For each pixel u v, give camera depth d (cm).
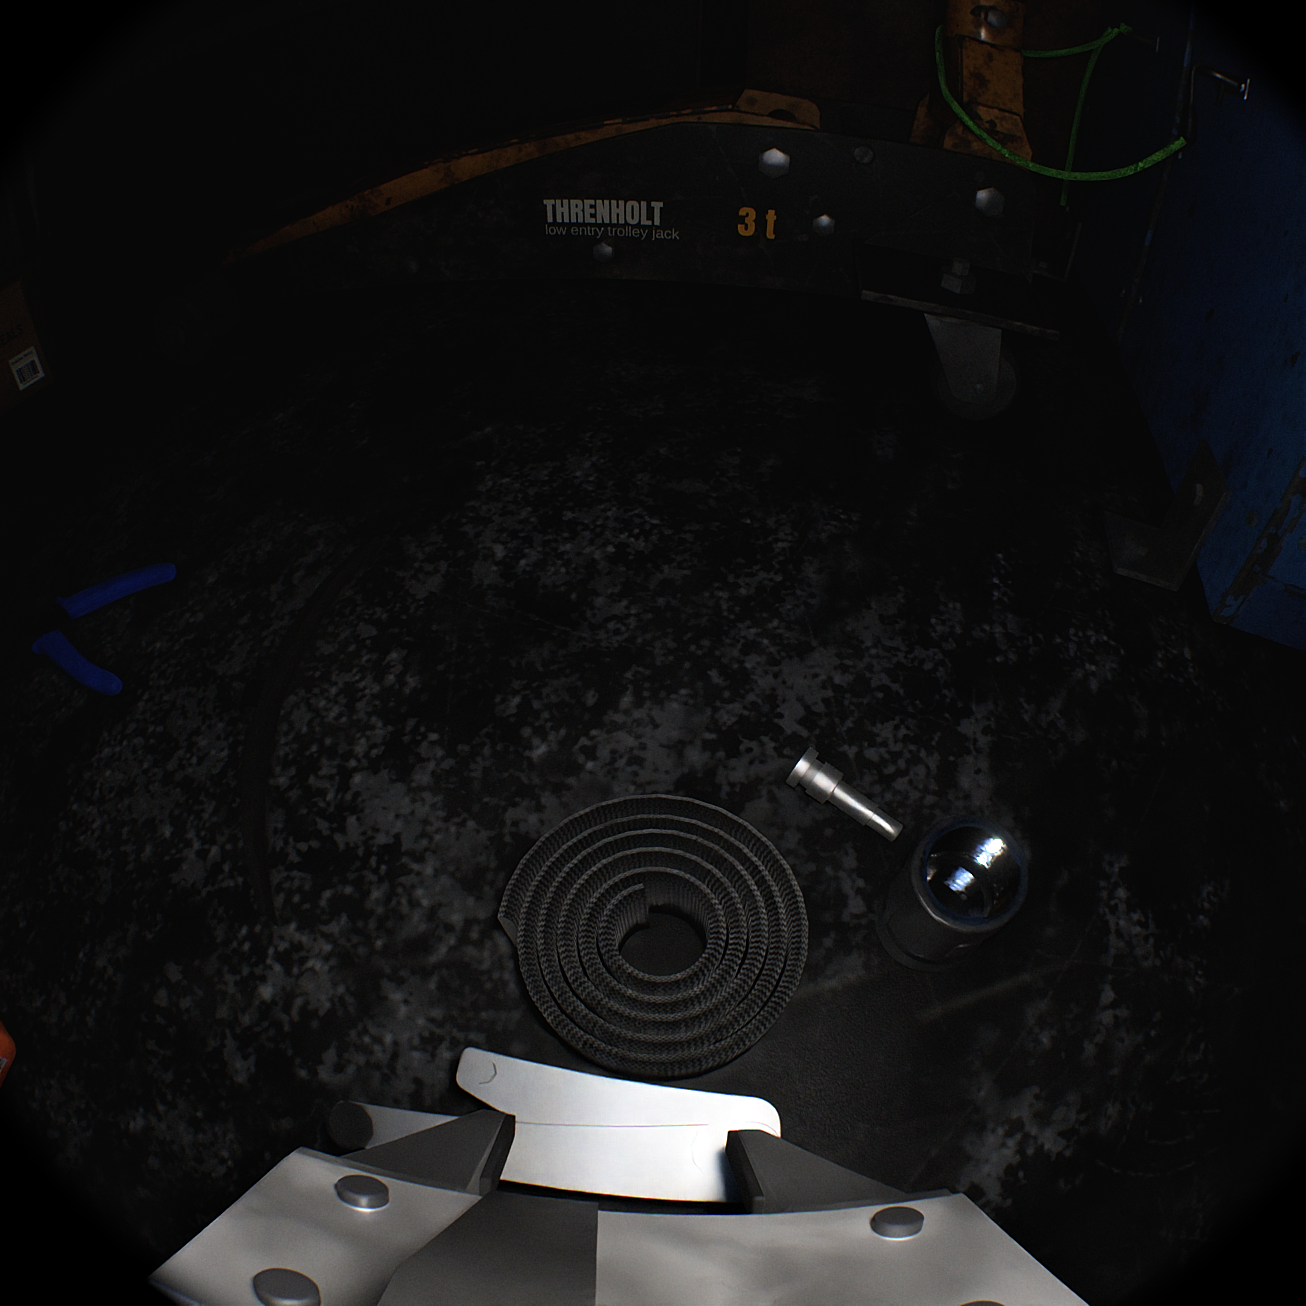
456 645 32.5
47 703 29.2
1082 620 34.1
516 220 46.1
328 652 32.0
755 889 21.8
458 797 27.7
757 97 48.8
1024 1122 19.4
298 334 53.1
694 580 35.2
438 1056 21.2
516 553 36.2
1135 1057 20.3
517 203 45.0
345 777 28.0
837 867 26.1
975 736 29.8
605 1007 19.3
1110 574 36.4
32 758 27.0
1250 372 28.0
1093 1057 20.6
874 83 64.6
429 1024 21.9
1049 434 44.9
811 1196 8.9
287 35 52.5
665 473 40.3
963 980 23.1
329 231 47.3
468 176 45.4
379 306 55.5
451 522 37.6
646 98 46.9
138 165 67.0
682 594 34.6
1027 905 24.8
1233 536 29.5
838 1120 20.1
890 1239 5.9
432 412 44.4
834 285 46.7
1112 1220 16.1
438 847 26.3
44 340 50.9
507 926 21.6
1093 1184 17.3
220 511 38.6
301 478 40.3
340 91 58.2
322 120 61.2
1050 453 43.4
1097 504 40.3
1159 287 40.4
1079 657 32.6
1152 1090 19.3
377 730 29.5
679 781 28.4
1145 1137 18.1
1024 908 24.7
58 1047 18.4
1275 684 31.5
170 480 40.9
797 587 35.0
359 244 48.2
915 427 44.2
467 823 27.0
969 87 36.0
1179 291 36.9
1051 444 44.1
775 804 27.8
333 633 32.8
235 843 25.7
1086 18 48.6
